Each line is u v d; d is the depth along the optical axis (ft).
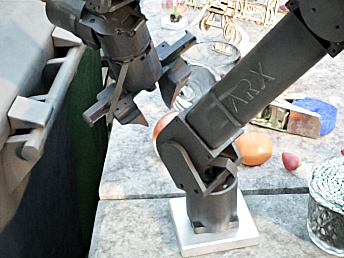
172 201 2.485
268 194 2.660
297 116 2.869
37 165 3.589
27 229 3.398
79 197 5.631
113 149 2.951
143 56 2.247
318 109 2.939
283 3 4.386
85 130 5.250
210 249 2.278
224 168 2.237
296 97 3.015
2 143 2.861
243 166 2.749
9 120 2.948
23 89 3.189
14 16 3.711
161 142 2.199
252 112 1.893
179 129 2.107
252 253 2.277
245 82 1.845
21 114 2.963
